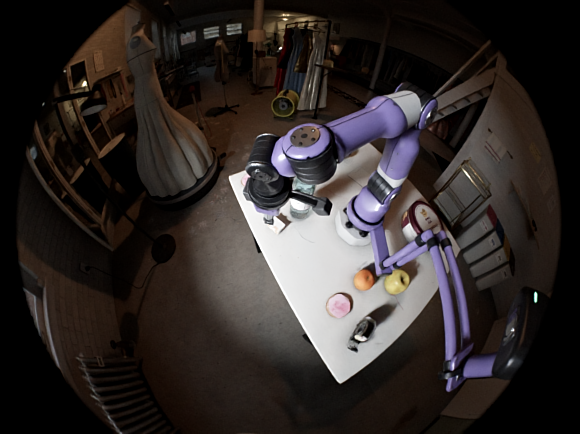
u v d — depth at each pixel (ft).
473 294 3.482
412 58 10.856
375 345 1.176
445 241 0.702
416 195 2.207
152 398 1.593
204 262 3.879
